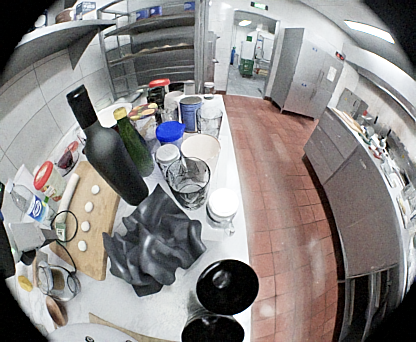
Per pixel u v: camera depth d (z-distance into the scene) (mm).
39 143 228
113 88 631
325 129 1060
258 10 1069
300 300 616
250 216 1138
